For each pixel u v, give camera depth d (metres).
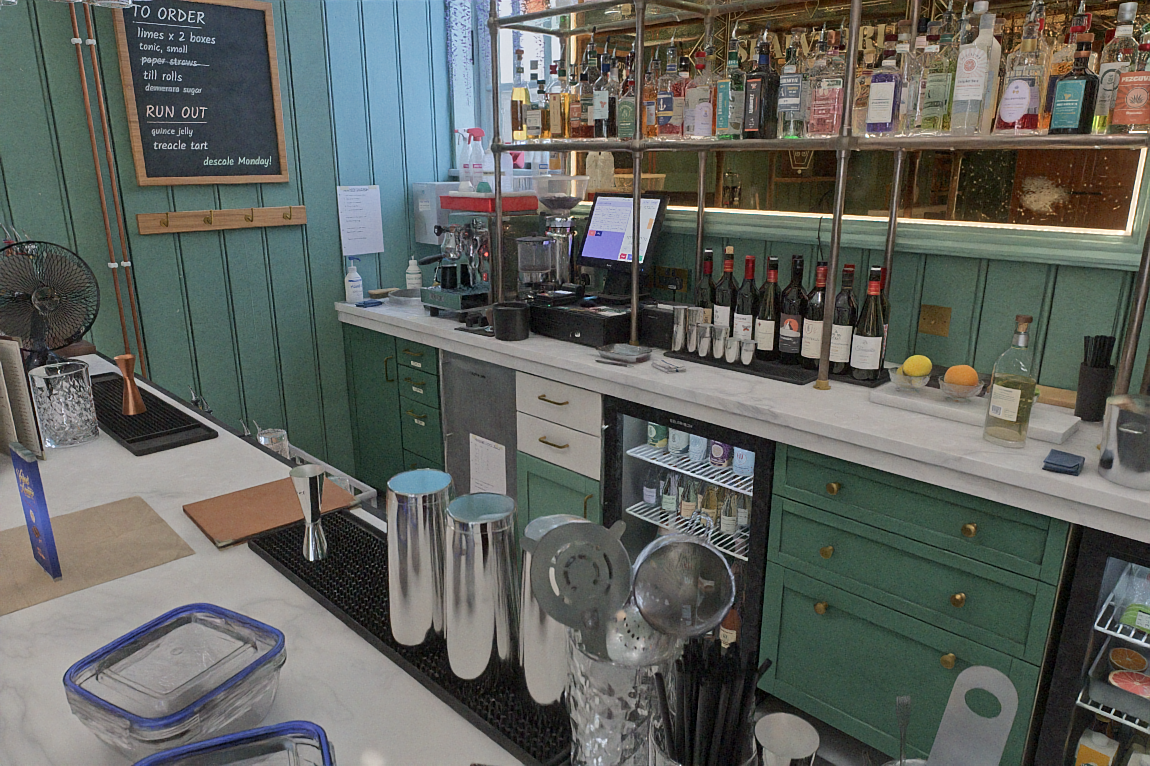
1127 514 1.466
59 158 2.636
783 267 2.630
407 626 0.819
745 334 2.433
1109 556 1.531
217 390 3.177
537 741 0.709
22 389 1.351
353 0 3.252
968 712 0.525
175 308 2.998
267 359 3.303
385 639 0.848
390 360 3.281
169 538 1.095
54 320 1.864
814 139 2.021
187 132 2.891
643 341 2.638
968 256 2.186
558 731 0.722
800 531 2.033
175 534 1.106
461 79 3.667
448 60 3.551
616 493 2.496
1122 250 1.923
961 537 1.736
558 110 2.679
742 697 0.563
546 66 3.405
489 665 0.758
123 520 1.149
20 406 1.366
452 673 0.774
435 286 3.178
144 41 2.731
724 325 2.485
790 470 2.017
